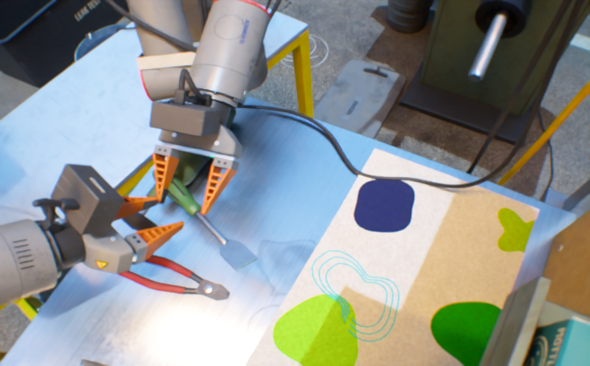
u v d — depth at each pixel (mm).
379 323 540
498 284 554
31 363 537
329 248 597
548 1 1221
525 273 563
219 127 532
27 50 1816
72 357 540
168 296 579
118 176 815
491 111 1730
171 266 588
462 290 554
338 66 1948
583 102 1772
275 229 621
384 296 558
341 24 2095
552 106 1770
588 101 1774
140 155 836
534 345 166
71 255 404
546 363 147
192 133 471
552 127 599
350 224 613
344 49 2002
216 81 520
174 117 471
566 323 148
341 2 2185
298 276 584
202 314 564
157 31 579
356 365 515
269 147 694
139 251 442
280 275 586
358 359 519
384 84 1836
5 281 341
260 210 638
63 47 1989
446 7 1427
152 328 557
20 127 899
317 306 557
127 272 587
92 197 376
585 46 1947
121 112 897
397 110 1800
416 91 1804
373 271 576
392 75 1861
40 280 369
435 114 1748
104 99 921
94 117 896
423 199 625
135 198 511
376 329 536
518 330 166
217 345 542
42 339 553
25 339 554
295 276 584
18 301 1259
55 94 942
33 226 378
